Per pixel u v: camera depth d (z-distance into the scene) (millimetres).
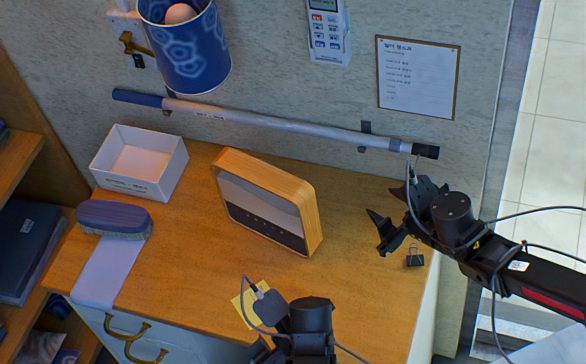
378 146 1349
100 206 1459
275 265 1386
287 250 1403
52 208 1965
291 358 983
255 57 1311
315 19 1142
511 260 1034
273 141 1510
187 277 1395
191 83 1204
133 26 1323
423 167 1412
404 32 1143
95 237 1479
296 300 1058
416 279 1332
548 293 961
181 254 1428
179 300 1368
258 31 1253
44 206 1975
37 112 1695
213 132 1558
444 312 1890
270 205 1294
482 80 1171
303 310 1016
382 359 1249
